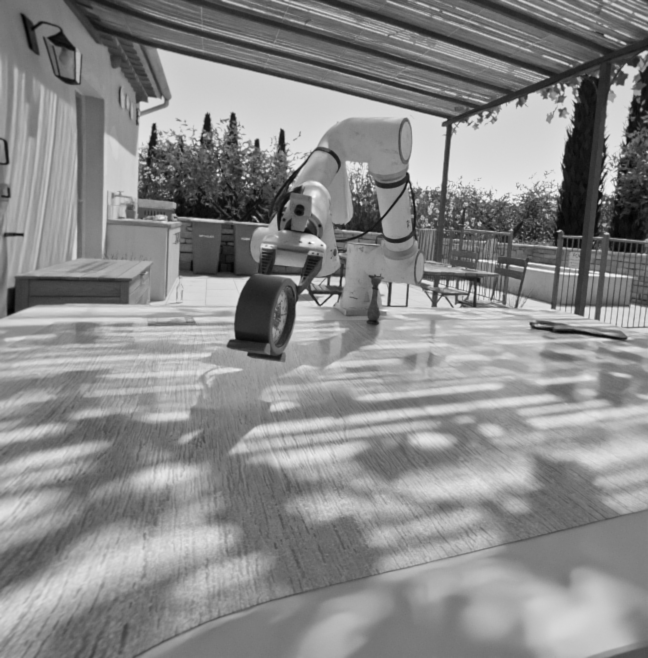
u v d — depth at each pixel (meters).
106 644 0.305
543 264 11.161
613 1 2.770
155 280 5.026
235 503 0.432
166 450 0.518
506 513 0.451
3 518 0.416
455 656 0.297
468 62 3.983
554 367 1.008
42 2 3.242
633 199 13.227
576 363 1.059
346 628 0.308
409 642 0.302
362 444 0.573
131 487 0.445
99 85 4.314
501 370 0.949
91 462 0.485
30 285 2.628
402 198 1.249
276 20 3.559
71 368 0.759
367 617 0.318
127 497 0.429
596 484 0.520
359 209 11.395
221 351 0.927
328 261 0.935
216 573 0.346
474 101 5.031
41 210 2.987
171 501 0.427
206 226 7.640
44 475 0.466
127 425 0.571
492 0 2.937
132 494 0.434
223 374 0.791
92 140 4.490
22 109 2.778
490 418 0.690
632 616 0.345
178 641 0.300
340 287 4.001
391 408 0.696
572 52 3.548
